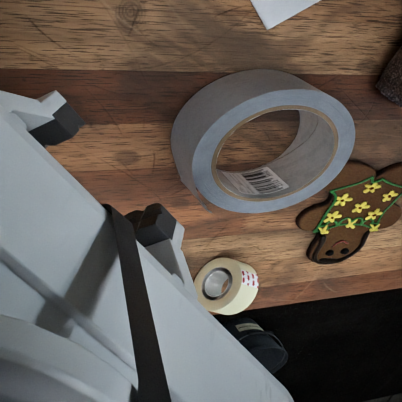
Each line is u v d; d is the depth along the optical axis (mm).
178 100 338
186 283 160
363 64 363
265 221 441
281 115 372
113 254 118
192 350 126
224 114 304
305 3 319
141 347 87
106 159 352
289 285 513
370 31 347
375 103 390
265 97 305
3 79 296
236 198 352
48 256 99
